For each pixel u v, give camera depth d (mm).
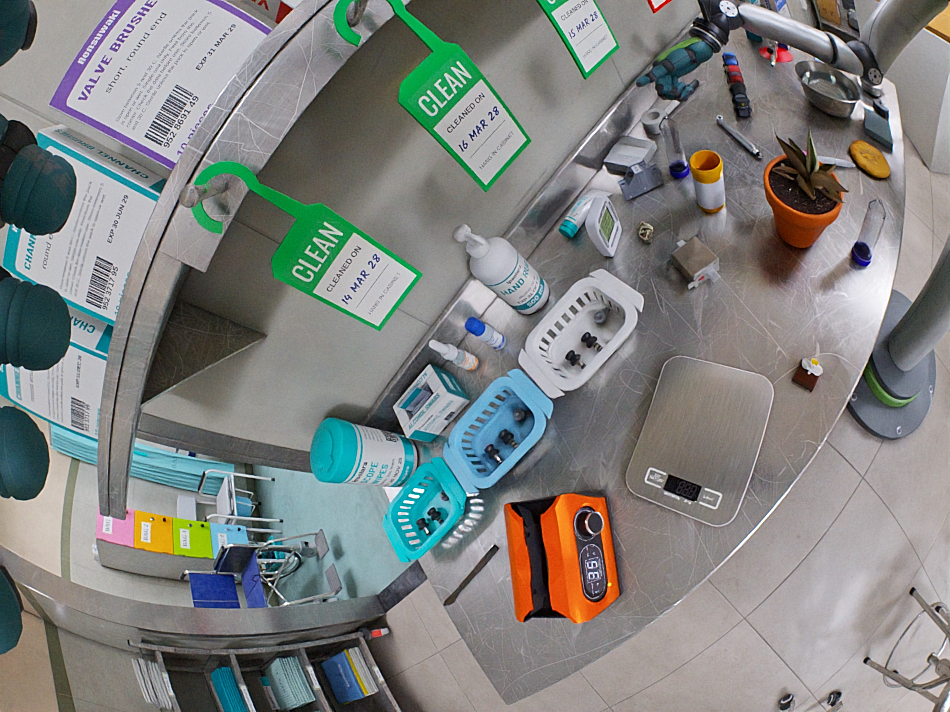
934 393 369
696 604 789
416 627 1387
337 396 569
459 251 534
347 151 359
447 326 592
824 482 663
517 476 472
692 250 382
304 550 1917
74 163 103
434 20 300
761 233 348
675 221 438
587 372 413
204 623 843
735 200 382
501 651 380
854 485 579
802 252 304
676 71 387
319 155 345
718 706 531
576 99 463
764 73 365
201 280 345
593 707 798
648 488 345
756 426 289
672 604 287
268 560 2124
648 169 442
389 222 445
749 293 345
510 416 509
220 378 428
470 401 572
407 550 490
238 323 404
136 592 1291
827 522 608
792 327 299
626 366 426
